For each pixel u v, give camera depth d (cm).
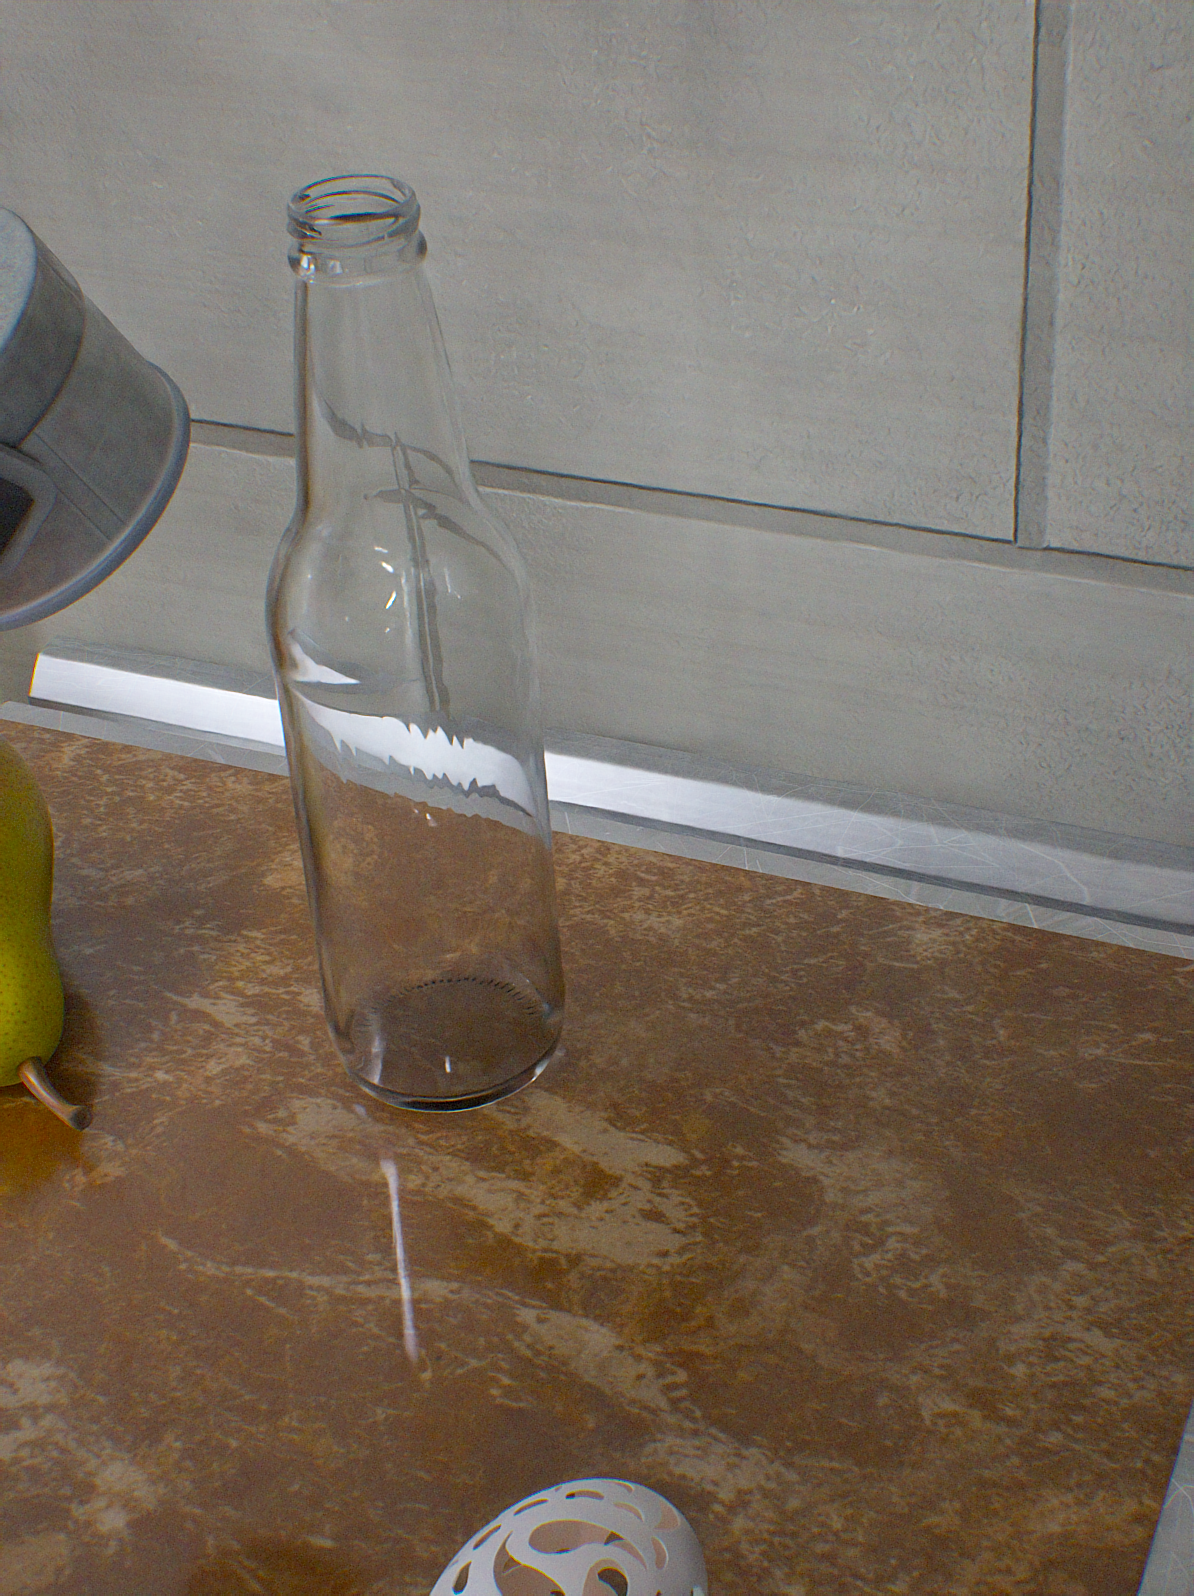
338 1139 57.4
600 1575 47.1
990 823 78.2
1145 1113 56.7
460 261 77.8
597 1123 57.4
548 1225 54.8
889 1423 49.8
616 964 62.1
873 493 76.6
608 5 71.2
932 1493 48.3
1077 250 69.8
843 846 79.2
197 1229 55.3
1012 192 69.6
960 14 67.4
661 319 76.2
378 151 76.8
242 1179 56.5
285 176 78.6
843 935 62.6
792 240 73.0
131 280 83.2
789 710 82.4
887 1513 48.0
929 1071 58.3
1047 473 73.9
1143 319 70.1
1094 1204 54.4
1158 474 72.6
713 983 61.3
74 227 82.9
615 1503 43.4
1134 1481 48.3
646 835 66.6
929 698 80.0
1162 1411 49.7
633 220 74.7
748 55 70.4
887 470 76.0
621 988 61.3
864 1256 53.5
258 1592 47.2
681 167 73.1
